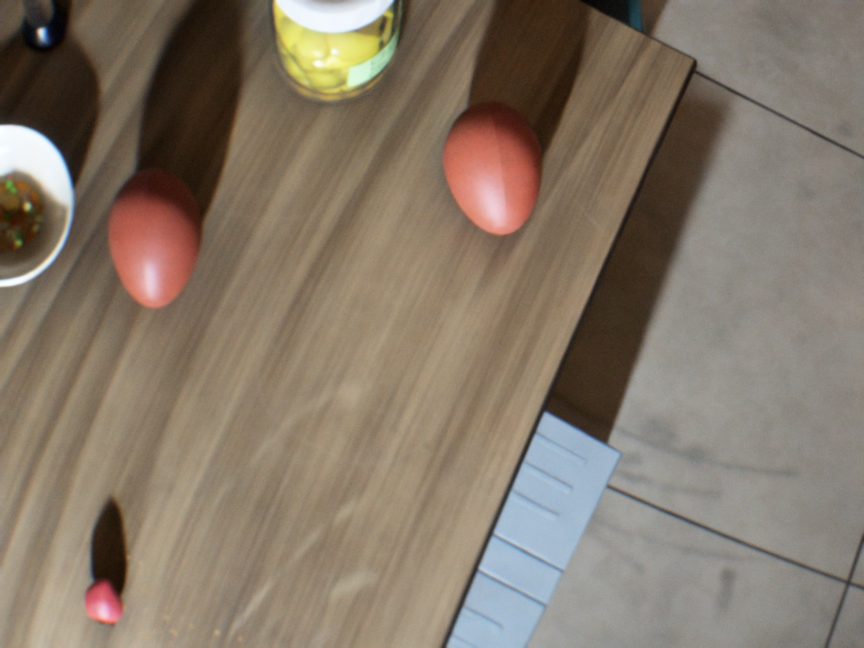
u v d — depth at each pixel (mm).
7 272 503
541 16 727
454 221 643
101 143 573
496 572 804
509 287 638
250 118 620
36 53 576
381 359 589
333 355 579
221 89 620
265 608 496
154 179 529
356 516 542
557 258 657
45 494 468
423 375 594
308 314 583
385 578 532
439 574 545
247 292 574
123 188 524
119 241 510
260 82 632
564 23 731
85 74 585
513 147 616
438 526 558
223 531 507
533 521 835
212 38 631
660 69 742
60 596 444
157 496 499
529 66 707
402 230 628
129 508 489
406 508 555
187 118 603
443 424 586
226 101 618
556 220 668
